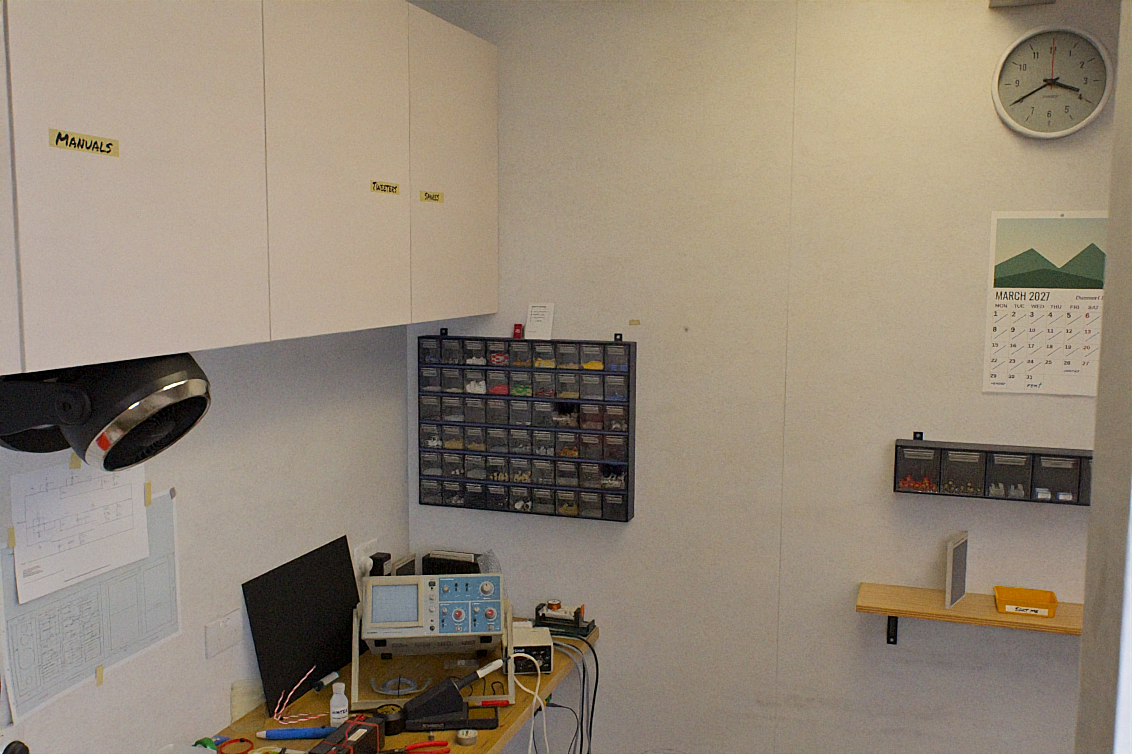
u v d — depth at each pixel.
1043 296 2.478
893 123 2.547
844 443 2.662
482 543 3.008
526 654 2.379
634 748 2.927
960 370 2.557
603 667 2.931
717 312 2.728
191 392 1.672
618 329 2.816
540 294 2.874
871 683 2.704
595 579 2.911
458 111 2.616
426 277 2.488
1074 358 2.471
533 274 2.875
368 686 2.509
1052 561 2.537
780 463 2.718
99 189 1.493
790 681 2.769
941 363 2.569
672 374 2.782
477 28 2.851
